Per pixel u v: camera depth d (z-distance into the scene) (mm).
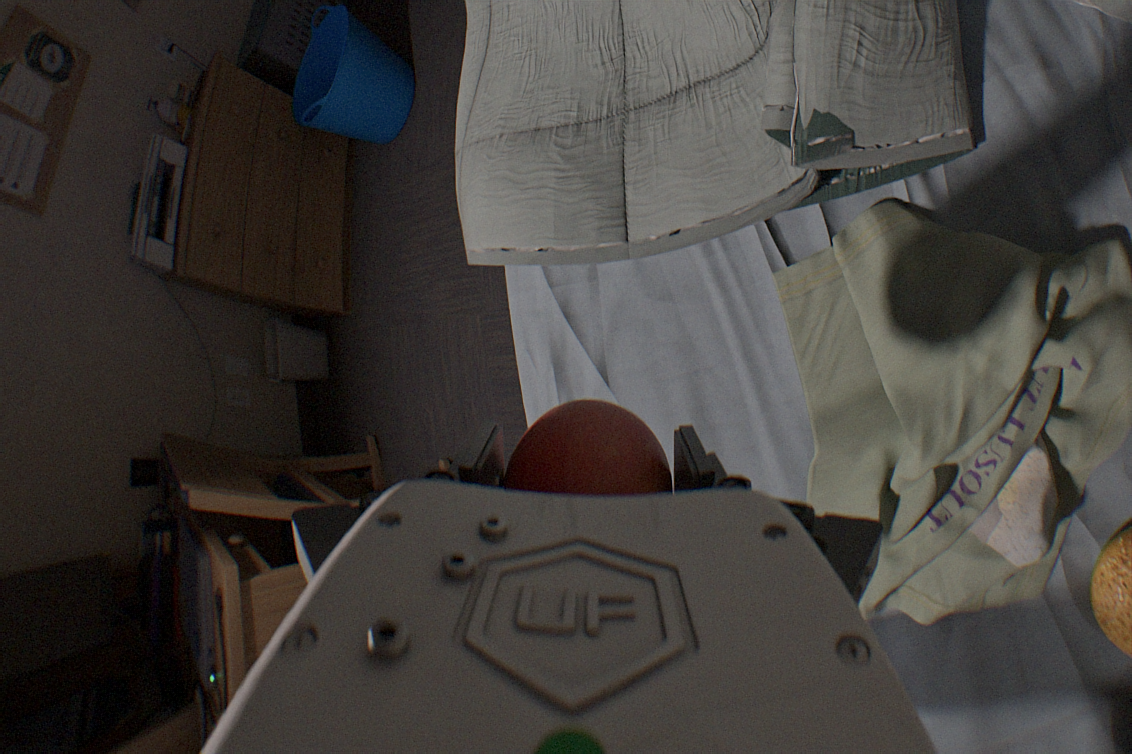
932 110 226
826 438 172
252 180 1073
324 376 1133
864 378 194
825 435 174
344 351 1178
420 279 1179
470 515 53
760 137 274
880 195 244
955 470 126
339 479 768
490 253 310
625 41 358
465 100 424
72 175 524
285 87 1587
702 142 292
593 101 346
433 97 1516
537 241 296
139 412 412
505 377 918
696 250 287
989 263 165
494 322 1008
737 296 259
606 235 290
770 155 267
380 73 1407
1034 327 125
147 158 734
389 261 1271
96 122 686
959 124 222
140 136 881
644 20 352
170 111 1020
